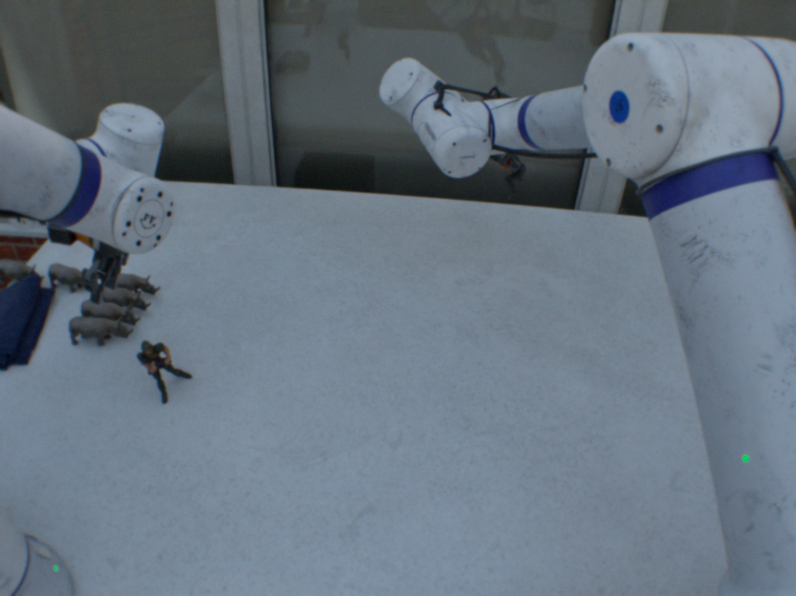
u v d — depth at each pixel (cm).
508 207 159.2
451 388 108.4
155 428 98.0
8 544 61.5
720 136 48.6
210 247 139.9
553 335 120.5
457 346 117.0
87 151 65.0
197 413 101.2
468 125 101.2
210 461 93.6
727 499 50.5
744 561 48.9
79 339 113.6
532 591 78.6
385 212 154.6
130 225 70.0
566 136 92.3
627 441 99.8
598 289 132.9
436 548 83.7
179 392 104.6
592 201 178.0
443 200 160.6
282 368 110.6
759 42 53.4
